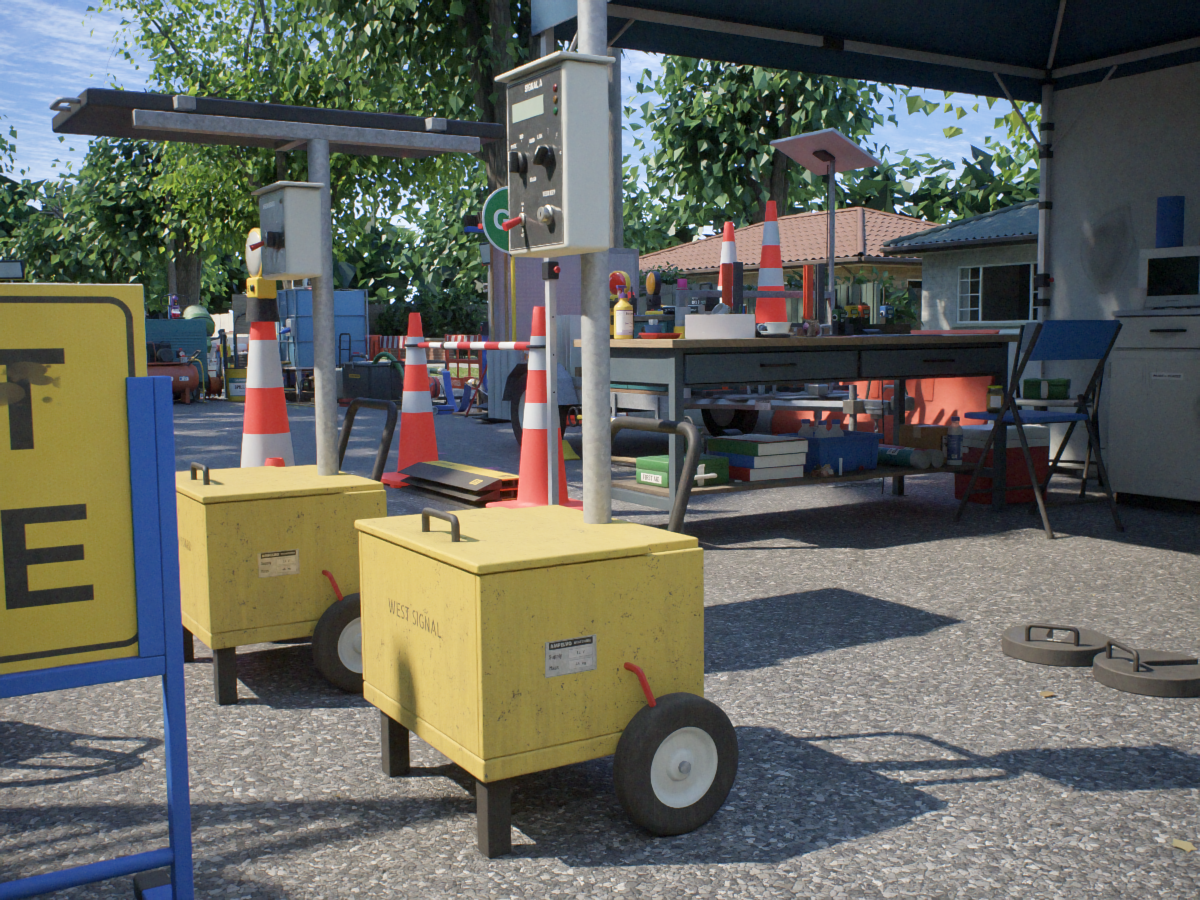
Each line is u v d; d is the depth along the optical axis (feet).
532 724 5.964
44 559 4.663
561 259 29.373
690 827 6.275
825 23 17.994
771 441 15.754
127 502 4.804
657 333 14.785
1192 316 16.490
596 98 6.428
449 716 6.154
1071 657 9.297
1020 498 18.108
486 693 5.820
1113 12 18.724
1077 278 20.418
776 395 22.253
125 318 4.748
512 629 5.867
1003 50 19.929
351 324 48.115
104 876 4.845
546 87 6.491
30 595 4.647
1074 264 20.449
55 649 4.708
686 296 22.408
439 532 6.661
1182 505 16.986
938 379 24.094
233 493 8.403
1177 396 16.738
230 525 8.397
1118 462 17.586
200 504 8.402
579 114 6.383
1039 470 18.167
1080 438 20.549
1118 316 17.547
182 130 8.811
